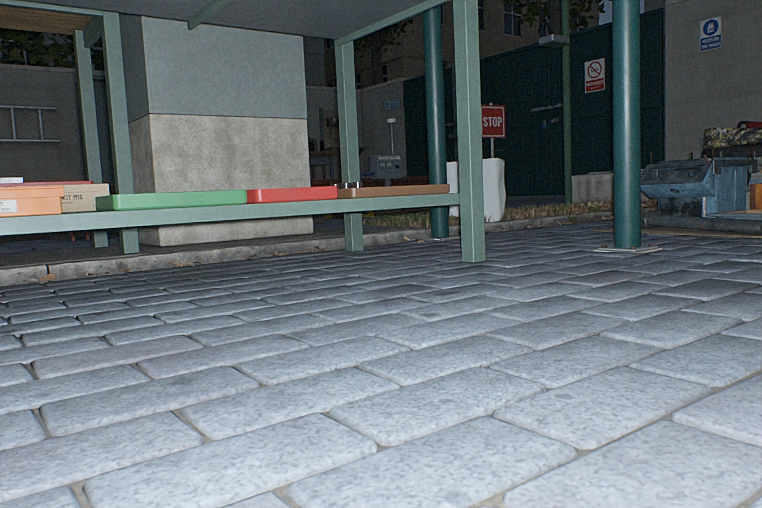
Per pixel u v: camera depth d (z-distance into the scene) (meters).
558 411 0.523
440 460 0.441
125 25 2.175
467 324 0.870
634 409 0.519
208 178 2.173
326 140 9.351
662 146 5.934
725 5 5.336
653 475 0.404
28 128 7.183
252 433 0.505
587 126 6.586
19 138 7.135
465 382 0.609
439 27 2.295
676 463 0.420
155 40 2.043
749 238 1.870
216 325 0.948
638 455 0.435
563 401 0.546
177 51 2.087
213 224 2.193
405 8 1.648
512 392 0.573
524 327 0.835
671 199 2.416
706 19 5.475
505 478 0.410
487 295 1.109
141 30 2.027
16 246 3.220
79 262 1.688
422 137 8.784
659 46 5.845
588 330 0.803
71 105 7.435
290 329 0.898
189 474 0.435
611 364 0.654
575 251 1.749
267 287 1.335
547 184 7.066
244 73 2.231
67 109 7.412
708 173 2.238
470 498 0.388
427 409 0.539
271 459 0.453
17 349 0.855
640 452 0.439
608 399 0.546
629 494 0.381
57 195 1.084
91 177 2.193
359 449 0.464
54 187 1.080
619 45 1.653
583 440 0.463
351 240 2.029
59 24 2.070
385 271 1.491
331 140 9.403
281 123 2.328
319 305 1.082
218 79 2.176
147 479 0.431
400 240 2.325
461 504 0.382
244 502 0.391
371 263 1.691
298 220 2.393
